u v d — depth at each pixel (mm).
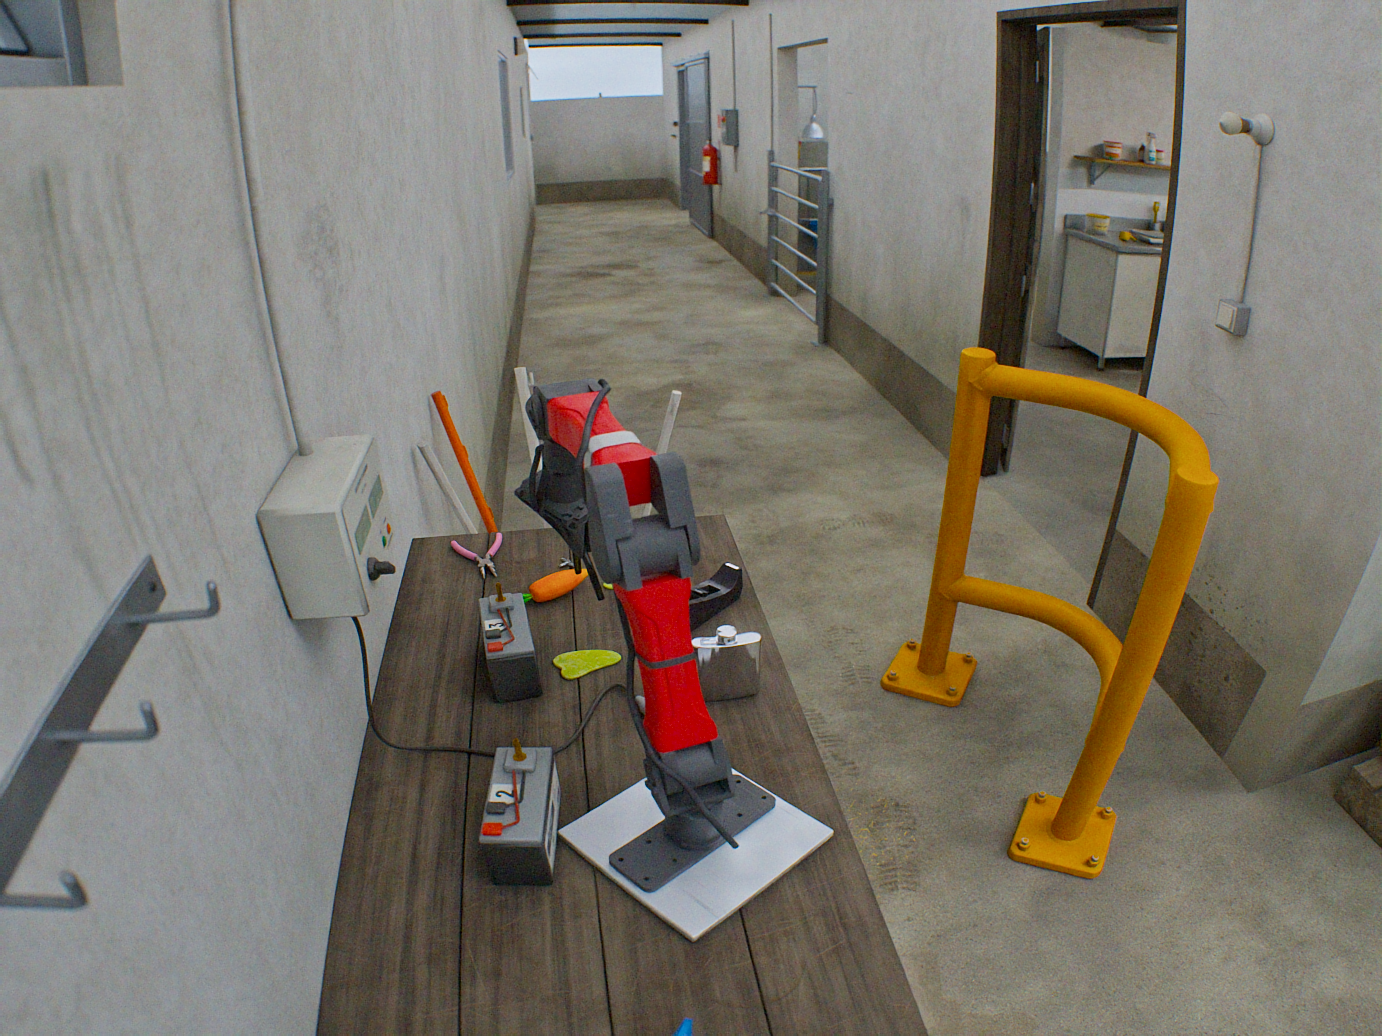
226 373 759
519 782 903
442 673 1222
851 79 4305
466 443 2522
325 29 1074
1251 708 1872
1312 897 1502
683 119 10716
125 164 539
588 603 1387
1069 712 2235
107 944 401
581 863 901
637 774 1033
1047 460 3769
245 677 731
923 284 3826
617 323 5995
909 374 4139
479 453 2831
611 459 828
